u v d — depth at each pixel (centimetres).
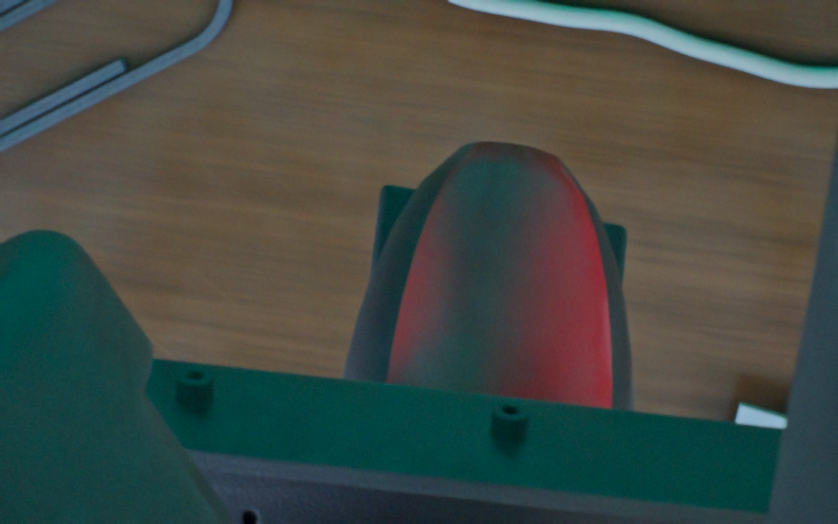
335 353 43.4
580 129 40.3
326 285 42.8
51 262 8.8
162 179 42.9
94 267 9.4
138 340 9.3
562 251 23.6
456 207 24.0
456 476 16.1
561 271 23.4
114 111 42.6
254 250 42.9
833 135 39.2
